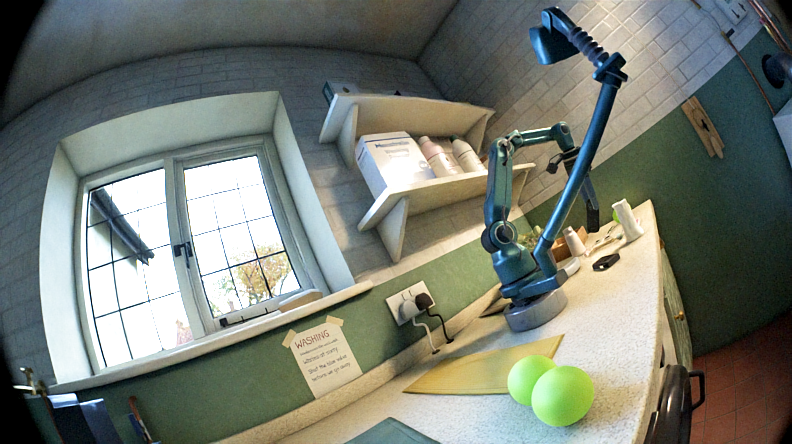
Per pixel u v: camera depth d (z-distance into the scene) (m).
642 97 0.722
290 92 0.910
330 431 0.397
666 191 0.746
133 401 0.245
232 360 0.456
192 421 0.326
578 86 0.927
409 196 0.715
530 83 1.097
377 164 0.750
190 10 0.557
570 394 0.165
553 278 0.425
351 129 0.803
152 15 0.439
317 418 0.475
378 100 0.811
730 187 0.490
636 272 0.381
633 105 0.765
